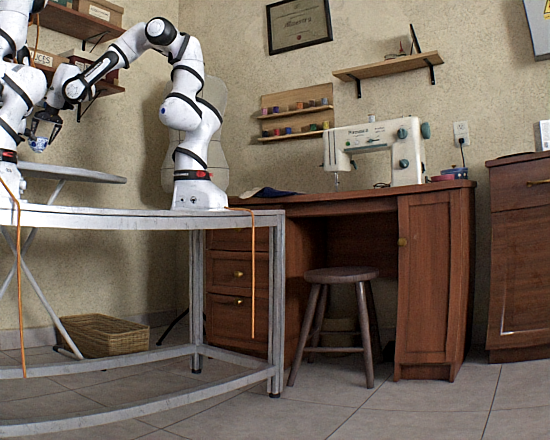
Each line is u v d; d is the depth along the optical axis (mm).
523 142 1684
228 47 2830
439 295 1354
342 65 2341
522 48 1762
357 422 1071
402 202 1526
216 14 2946
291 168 2396
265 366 1387
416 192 1516
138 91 2745
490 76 1844
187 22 3088
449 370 1269
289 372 1631
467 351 1480
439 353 1277
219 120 1712
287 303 1764
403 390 1259
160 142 2812
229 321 1847
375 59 2233
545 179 1326
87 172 1817
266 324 1738
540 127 1413
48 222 1022
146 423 1149
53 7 2063
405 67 2062
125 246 2442
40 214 1014
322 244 2080
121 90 2298
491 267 1376
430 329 1334
